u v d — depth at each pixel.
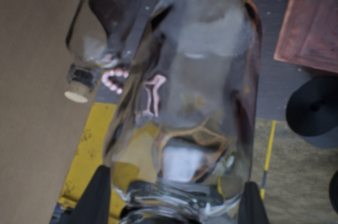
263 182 3.651
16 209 0.338
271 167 5.987
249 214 0.104
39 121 0.343
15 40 0.299
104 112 4.457
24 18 0.303
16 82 0.308
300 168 5.661
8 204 0.327
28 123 0.330
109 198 0.118
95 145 4.361
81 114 0.403
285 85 0.424
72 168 4.088
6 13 0.286
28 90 0.323
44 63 0.335
